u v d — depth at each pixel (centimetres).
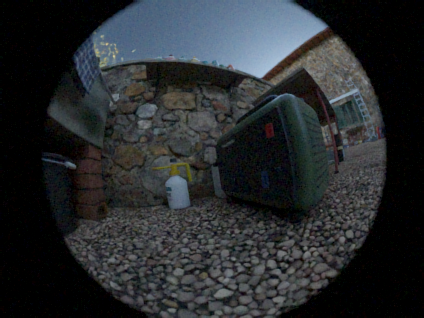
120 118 60.4
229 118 95.6
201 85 89.1
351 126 237.2
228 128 92.3
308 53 312.5
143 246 19.6
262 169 29.6
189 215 43.4
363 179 17.6
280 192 24.0
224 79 89.6
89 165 29.4
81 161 27.0
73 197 21.1
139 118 67.3
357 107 173.0
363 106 138.4
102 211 32.3
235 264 13.9
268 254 14.4
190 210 51.1
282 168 23.5
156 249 19.2
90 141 29.6
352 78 138.6
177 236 28.1
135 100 67.2
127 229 27.7
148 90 72.0
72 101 13.1
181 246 21.6
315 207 23.8
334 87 268.6
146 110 69.1
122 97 63.0
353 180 23.0
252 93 115.1
